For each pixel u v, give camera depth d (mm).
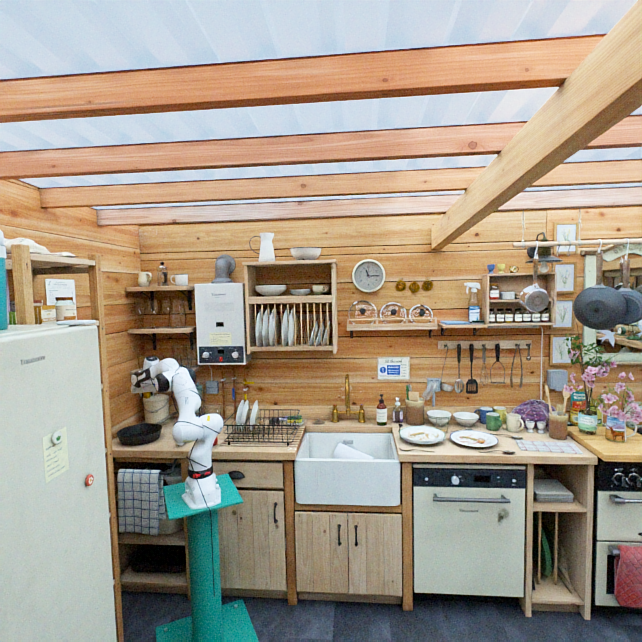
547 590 2365
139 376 2428
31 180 1938
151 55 1061
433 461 2261
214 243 2921
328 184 1910
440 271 2792
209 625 2080
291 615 2356
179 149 1513
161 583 2499
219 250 2922
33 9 894
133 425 2683
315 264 2754
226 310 2772
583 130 927
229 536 2413
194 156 1510
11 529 1059
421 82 999
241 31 938
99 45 971
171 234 2945
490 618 2302
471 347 2757
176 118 1344
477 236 2755
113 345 2634
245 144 1490
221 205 2411
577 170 1808
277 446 2430
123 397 2737
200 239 2928
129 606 2451
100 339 1913
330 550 2363
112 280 2638
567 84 967
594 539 2260
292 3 849
